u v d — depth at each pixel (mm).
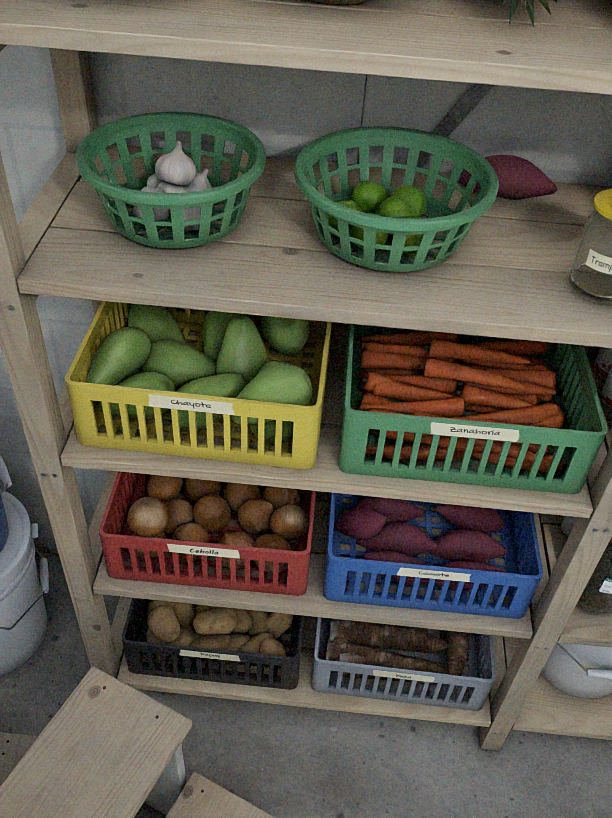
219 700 1835
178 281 1004
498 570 1461
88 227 1085
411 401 1300
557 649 1682
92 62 1195
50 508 1306
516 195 1177
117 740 1302
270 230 1103
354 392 1347
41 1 826
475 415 1262
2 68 1214
